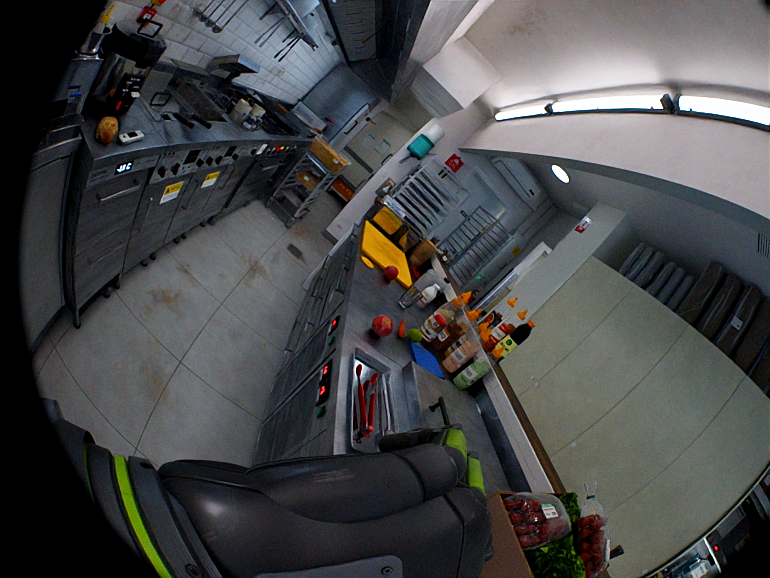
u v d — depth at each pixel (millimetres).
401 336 1144
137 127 461
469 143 3315
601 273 2198
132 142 423
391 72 3360
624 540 675
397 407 769
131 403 519
